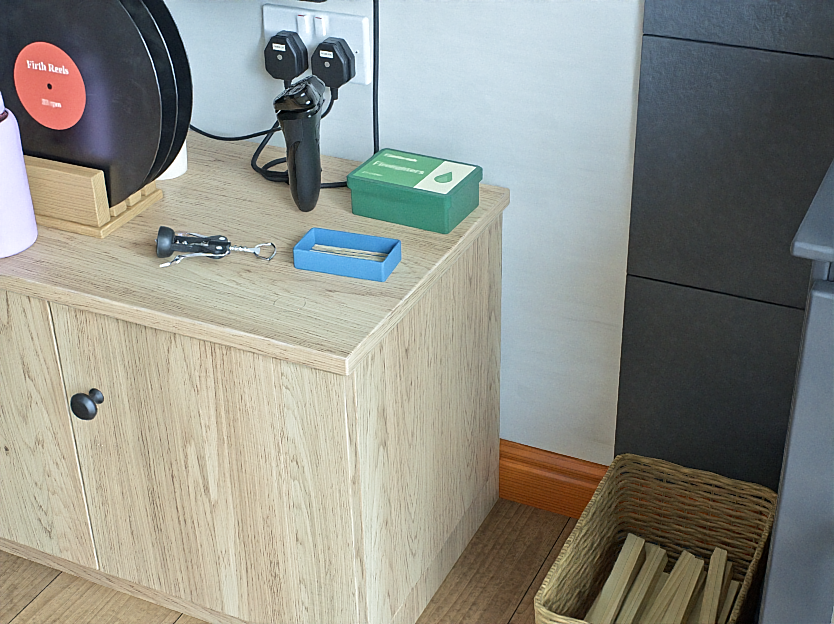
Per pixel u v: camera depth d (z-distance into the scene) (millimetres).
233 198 1597
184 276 1431
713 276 1553
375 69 1566
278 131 1745
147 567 1602
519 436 1813
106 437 1518
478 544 1772
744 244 1516
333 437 1359
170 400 1441
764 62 1406
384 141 1679
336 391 1326
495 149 1614
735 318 1567
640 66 1469
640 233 1568
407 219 1517
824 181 973
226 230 1524
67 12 1434
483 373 1686
